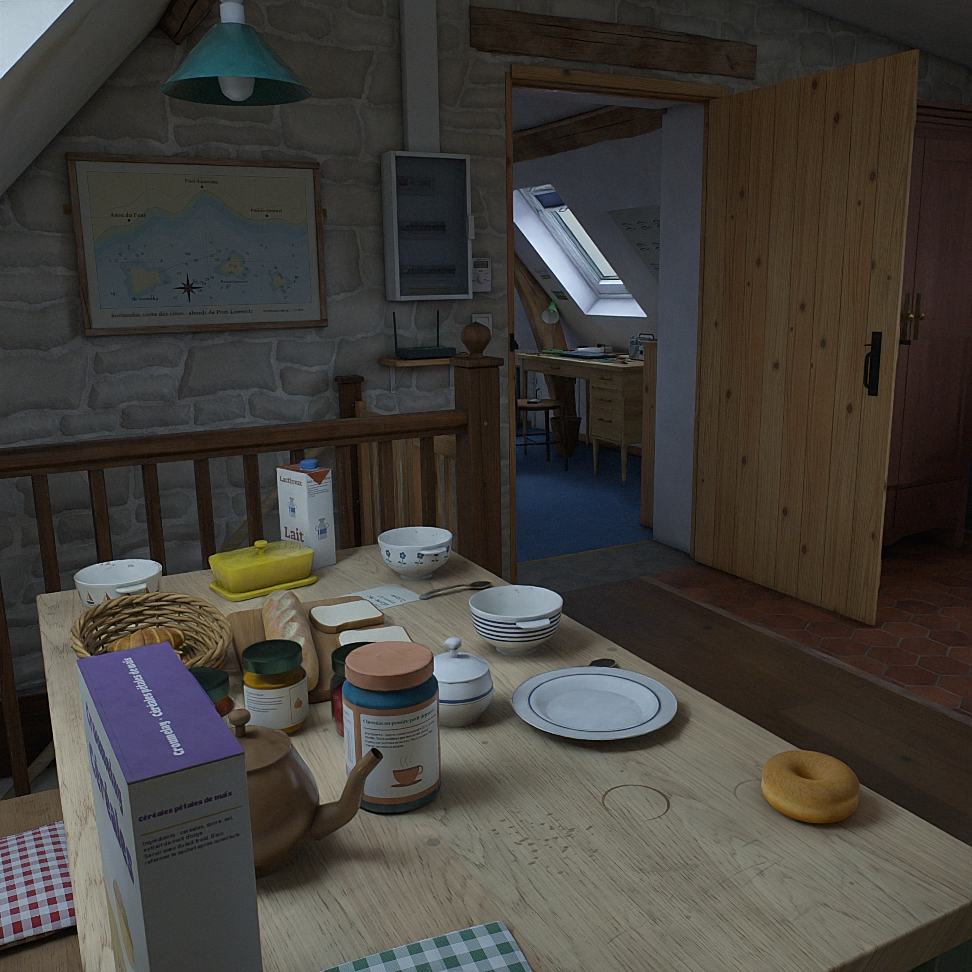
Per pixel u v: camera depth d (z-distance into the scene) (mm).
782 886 802
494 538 2436
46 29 1211
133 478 3033
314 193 3108
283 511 1740
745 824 895
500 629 1270
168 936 501
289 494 1717
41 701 2968
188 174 2918
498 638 1277
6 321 2779
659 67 3642
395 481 3022
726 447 3943
